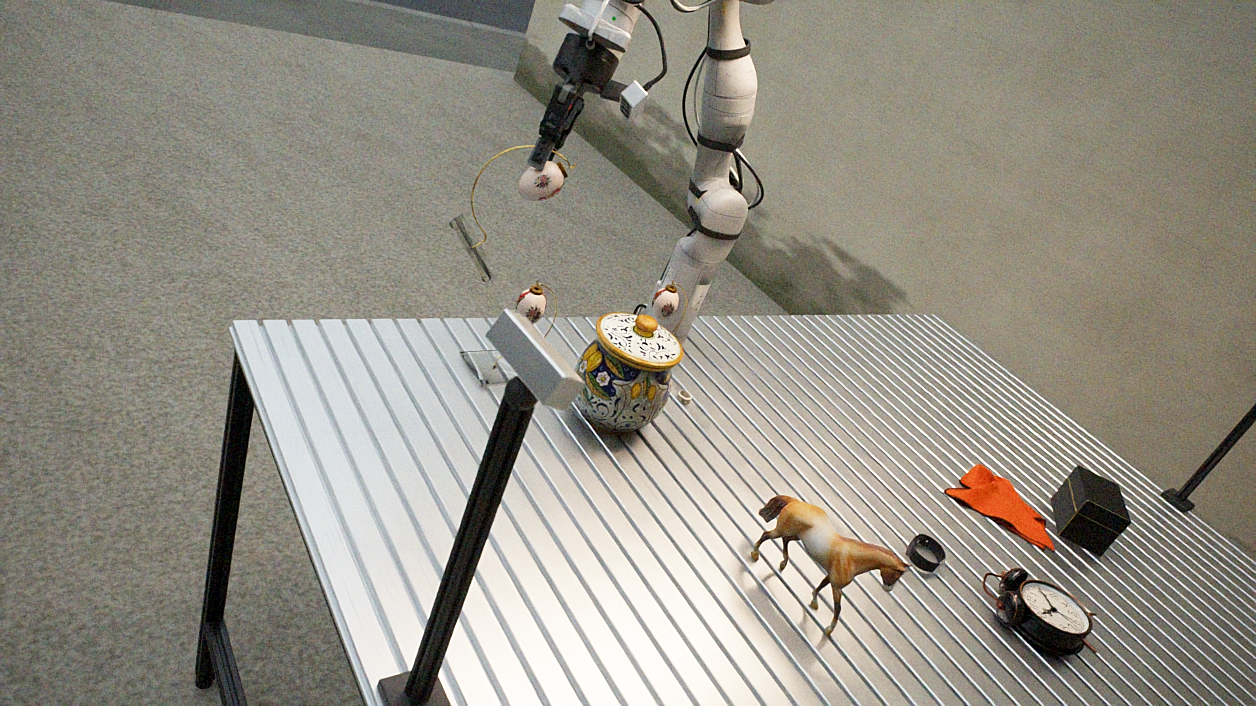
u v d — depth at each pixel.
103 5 4.573
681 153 4.854
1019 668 1.215
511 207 4.199
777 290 4.357
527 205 4.292
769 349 1.816
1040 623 1.254
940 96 3.589
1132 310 3.050
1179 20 2.873
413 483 1.100
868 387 1.832
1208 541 1.790
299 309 2.844
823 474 1.471
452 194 4.080
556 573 1.056
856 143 3.932
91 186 3.023
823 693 1.043
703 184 1.558
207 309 2.668
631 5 1.037
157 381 2.322
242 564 1.929
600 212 4.567
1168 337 2.962
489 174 4.464
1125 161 3.038
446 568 0.745
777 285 4.355
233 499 1.405
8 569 1.713
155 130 3.558
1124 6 3.006
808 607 1.168
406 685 0.830
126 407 2.201
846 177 3.986
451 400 1.276
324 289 2.999
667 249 4.459
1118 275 3.080
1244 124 2.745
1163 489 1.936
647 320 1.291
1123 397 3.091
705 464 1.370
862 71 3.882
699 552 1.184
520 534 1.104
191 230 3.014
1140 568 1.587
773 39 4.279
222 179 3.407
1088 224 3.152
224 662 1.495
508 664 0.918
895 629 1.192
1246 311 2.774
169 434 2.177
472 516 0.701
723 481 1.355
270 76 4.547
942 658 1.175
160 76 4.043
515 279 3.574
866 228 3.917
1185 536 1.777
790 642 1.098
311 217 3.403
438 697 0.842
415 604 0.956
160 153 3.406
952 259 3.591
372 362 1.285
